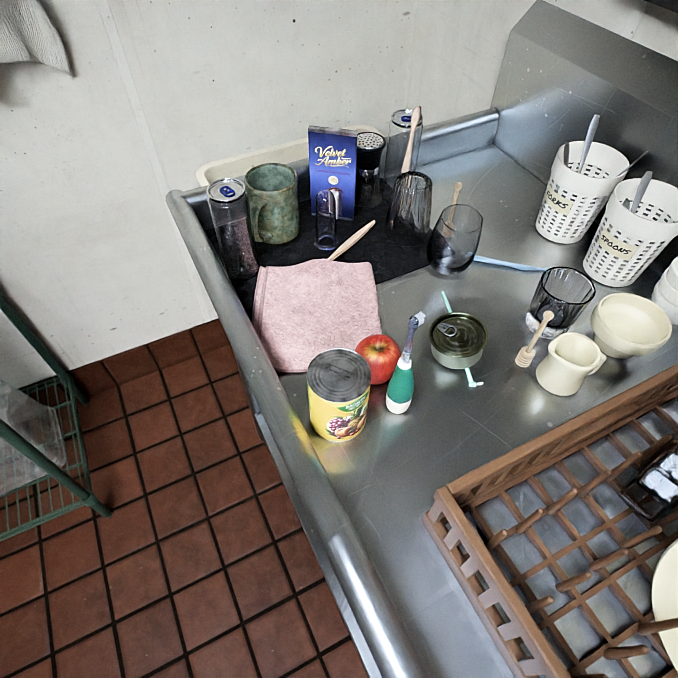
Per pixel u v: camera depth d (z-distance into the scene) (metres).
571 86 0.813
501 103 0.968
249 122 1.193
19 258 1.180
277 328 0.702
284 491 1.433
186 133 1.141
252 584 1.277
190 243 0.733
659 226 0.651
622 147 0.769
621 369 0.666
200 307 1.584
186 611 1.238
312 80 1.187
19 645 1.192
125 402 1.624
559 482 0.566
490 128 0.995
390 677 0.397
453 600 0.489
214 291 0.668
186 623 1.221
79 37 0.914
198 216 0.829
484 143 1.019
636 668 0.453
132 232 1.269
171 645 1.192
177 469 1.476
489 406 0.630
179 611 1.238
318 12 1.077
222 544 1.340
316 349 0.680
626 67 0.739
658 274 0.783
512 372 0.663
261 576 1.289
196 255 0.715
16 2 0.834
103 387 1.642
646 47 0.727
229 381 1.676
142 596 1.259
